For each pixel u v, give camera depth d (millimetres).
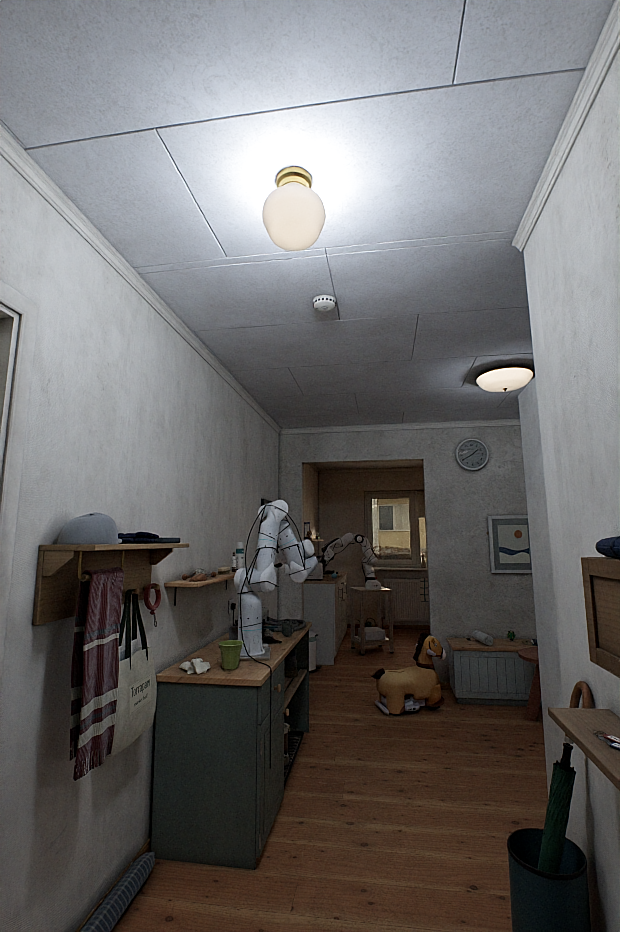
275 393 3527
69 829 1446
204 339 2571
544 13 963
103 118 1209
